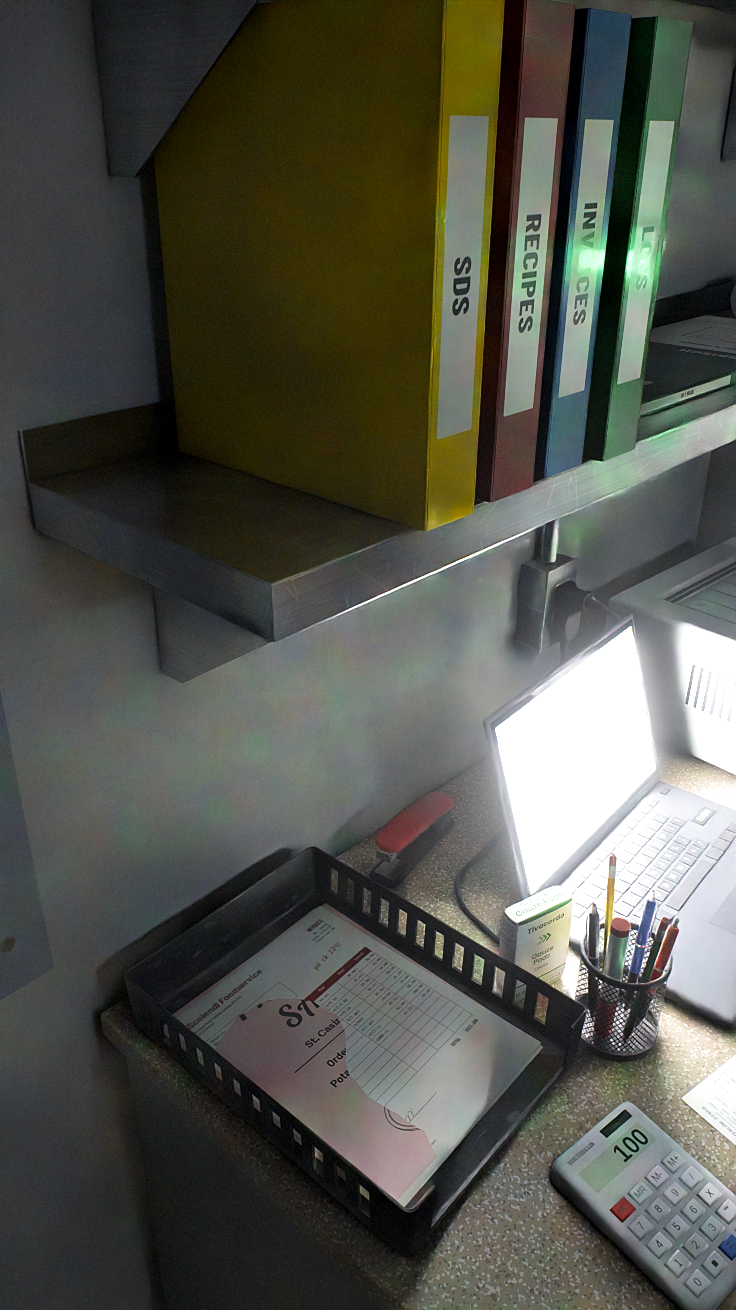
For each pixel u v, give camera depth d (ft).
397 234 1.865
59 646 2.604
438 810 3.798
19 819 2.097
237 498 2.265
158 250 2.435
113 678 2.772
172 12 1.960
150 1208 3.538
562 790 3.585
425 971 3.239
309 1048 2.967
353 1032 3.020
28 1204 3.233
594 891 3.544
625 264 2.310
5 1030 2.909
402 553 2.095
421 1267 2.420
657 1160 2.615
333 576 1.956
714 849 3.758
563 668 3.583
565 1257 2.443
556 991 2.930
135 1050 3.000
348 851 3.823
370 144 1.838
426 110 1.731
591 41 1.991
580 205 2.146
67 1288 3.532
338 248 1.977
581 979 2.952
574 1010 2.904
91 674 2.711
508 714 3.324
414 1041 2.991
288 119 1.954
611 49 2.046
